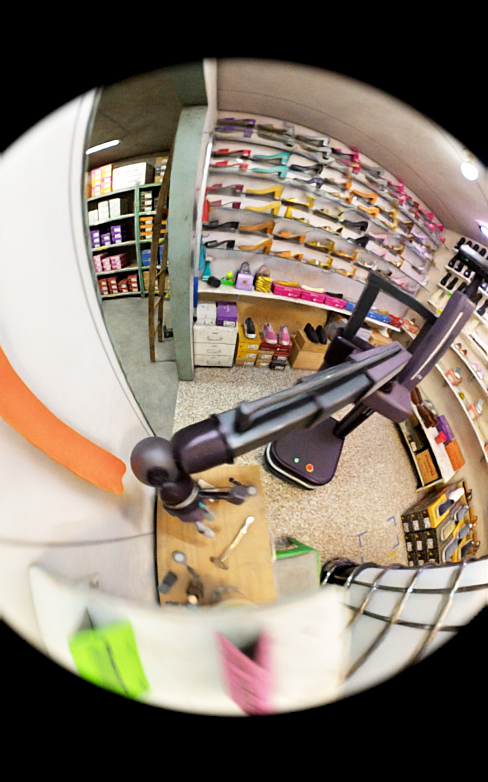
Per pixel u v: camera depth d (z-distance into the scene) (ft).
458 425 3.213
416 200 1.872
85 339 0.553
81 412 0.547
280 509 3.451
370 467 4.242
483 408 2.235
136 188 4.233
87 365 0.585
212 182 2.592
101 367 0.697
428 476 3.334
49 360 0.367
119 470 0.680
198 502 0.796
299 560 1.784
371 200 2.437
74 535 0.340
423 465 3.644
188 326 4.020
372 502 3.539
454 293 0.995
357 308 2.135
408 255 3.612
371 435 4.987
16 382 0.208
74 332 0.478
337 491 3.775
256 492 1.485
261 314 5.907
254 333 5.312
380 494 3.680
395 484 3.858
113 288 8.134
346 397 1.024
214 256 4.235
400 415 1.792
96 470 0.527
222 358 5.604
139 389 5.007
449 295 3.033
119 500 0.757
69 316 0.434
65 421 0.447
